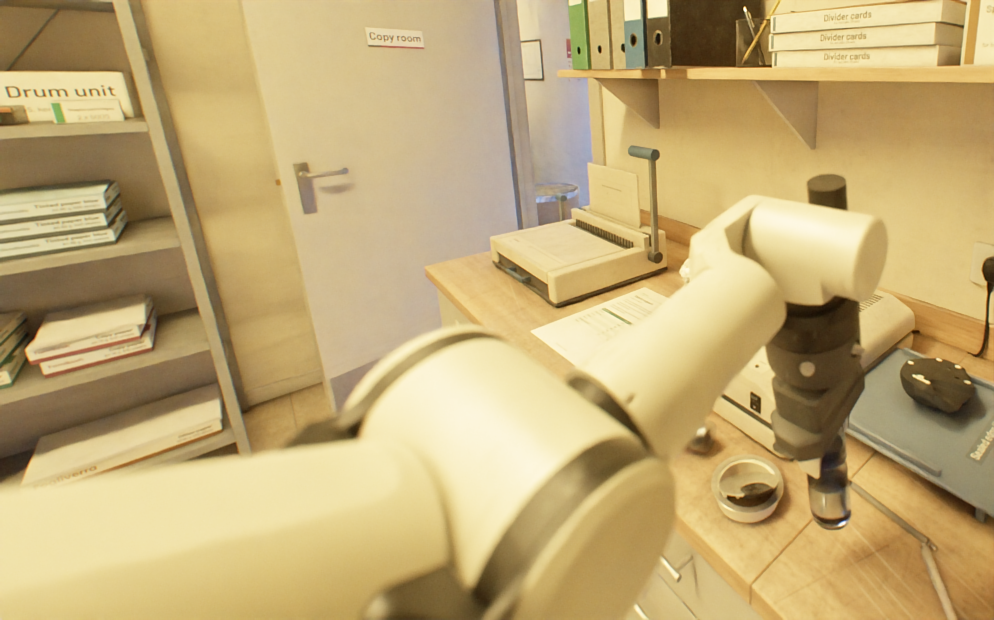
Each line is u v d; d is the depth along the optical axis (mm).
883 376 800
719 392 277
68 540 103
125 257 1792
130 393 1857
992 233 911
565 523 151
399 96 2046
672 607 694
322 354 1935
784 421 453
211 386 1942
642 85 1473
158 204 1827
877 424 690
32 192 1495
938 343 983
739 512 578
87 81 1557
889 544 562
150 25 1743
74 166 1677
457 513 161
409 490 155
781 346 405
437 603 136
